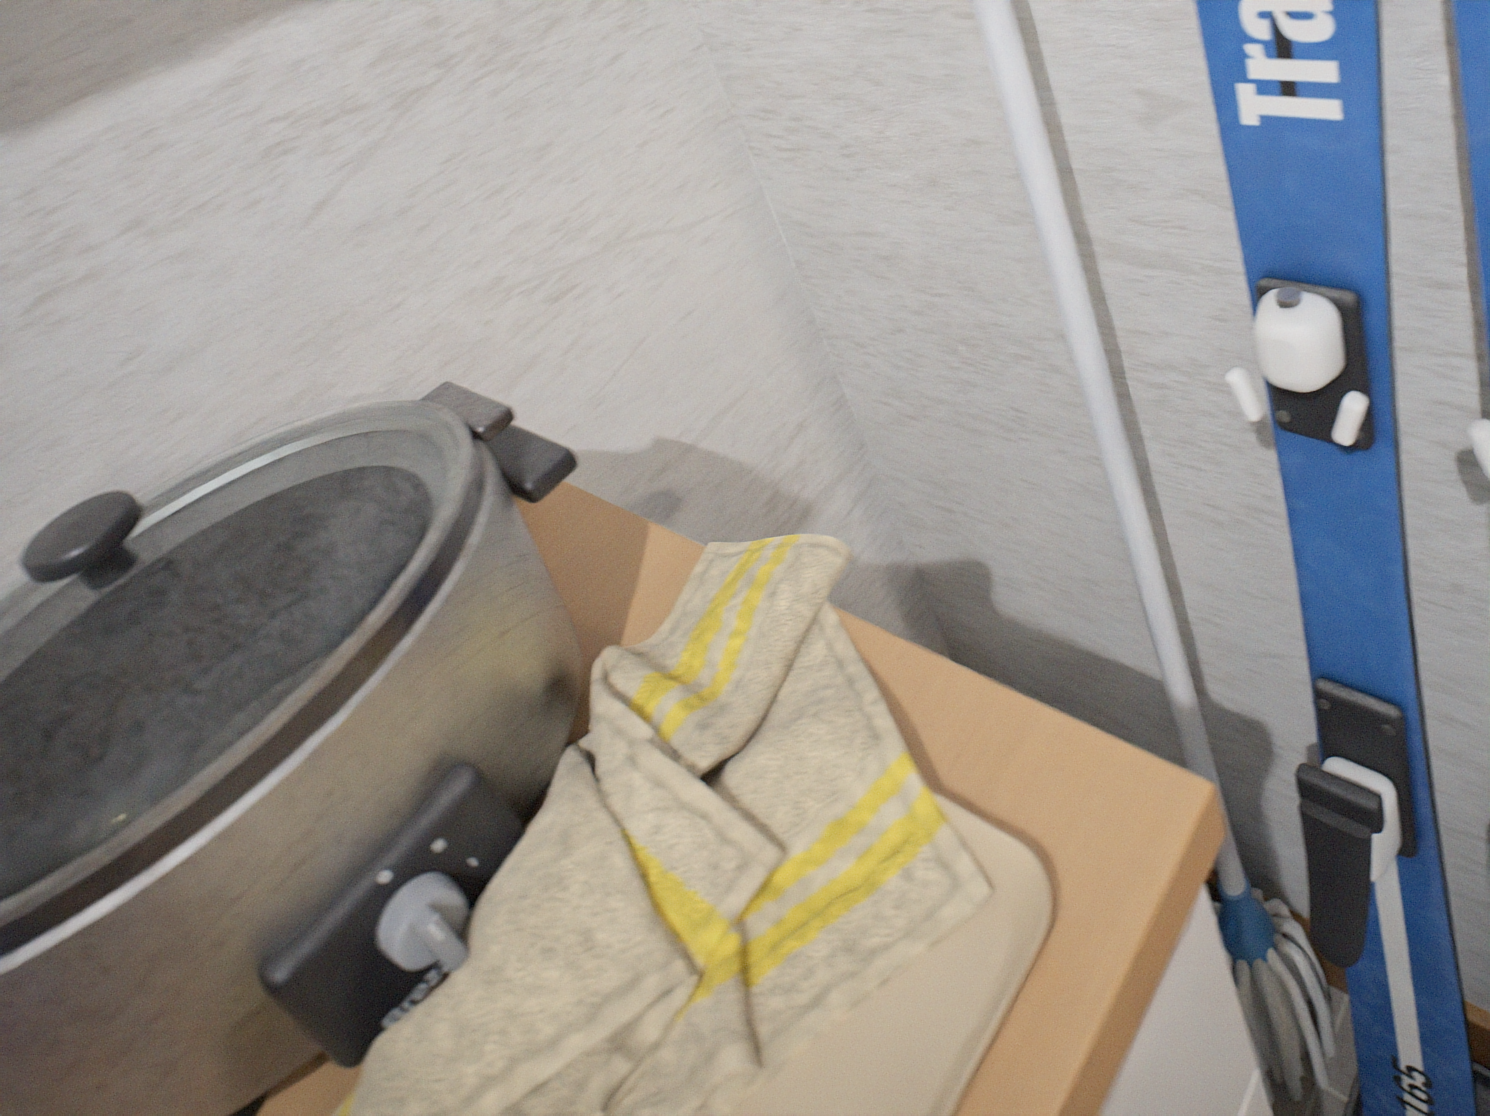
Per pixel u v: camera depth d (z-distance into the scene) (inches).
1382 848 30.16
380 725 18.47
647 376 38.49
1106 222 32.50
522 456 24.50
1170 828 19.19
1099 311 34.64
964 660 52.57
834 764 20.97
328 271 30.13
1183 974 21.21
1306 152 24.30
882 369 43.67
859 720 21.53
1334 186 24.24
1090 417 31.45
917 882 19.17
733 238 41.04
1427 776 30.75
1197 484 36.15
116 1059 16.79
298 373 29.72
